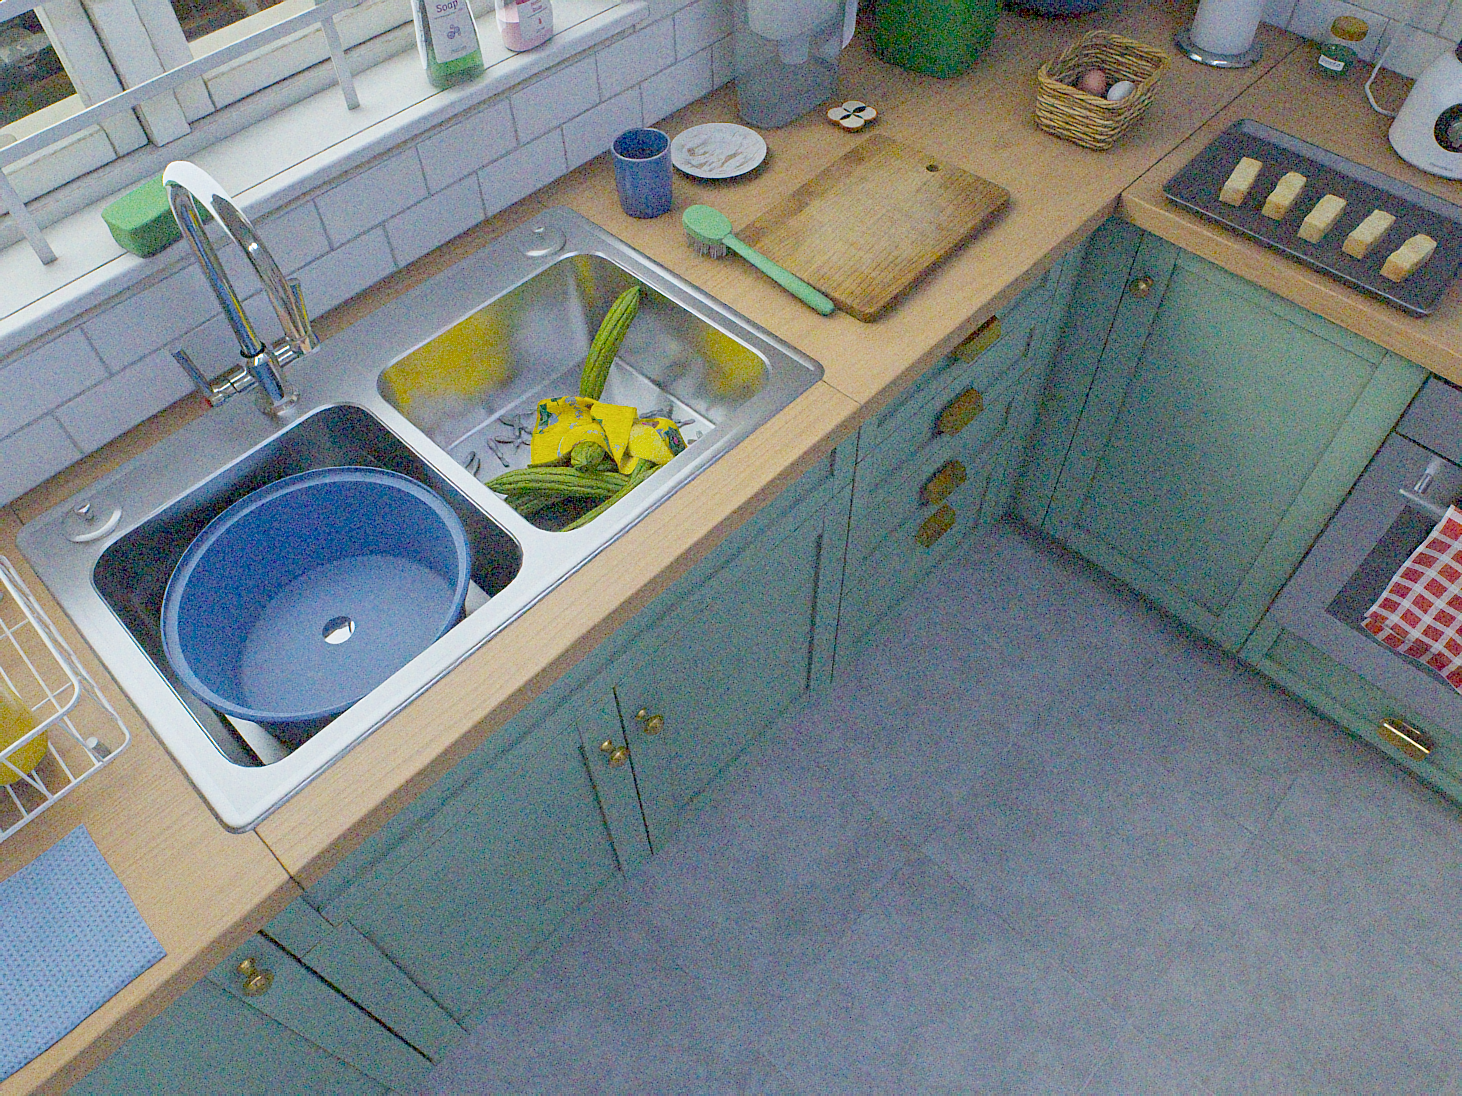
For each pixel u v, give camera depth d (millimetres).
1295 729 1939
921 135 1559
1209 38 1662
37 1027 822
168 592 1128
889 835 1837
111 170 1166
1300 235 1390
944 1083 1594
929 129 1569
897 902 1766
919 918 1748
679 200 1472
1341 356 1429
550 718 1180
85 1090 929
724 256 1394
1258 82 1642
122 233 1079
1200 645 2054
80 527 1126
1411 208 1432
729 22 1585
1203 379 1621
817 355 1275
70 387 1142
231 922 875
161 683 1015
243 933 893
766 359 1271
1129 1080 1587
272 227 1219
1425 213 1425
